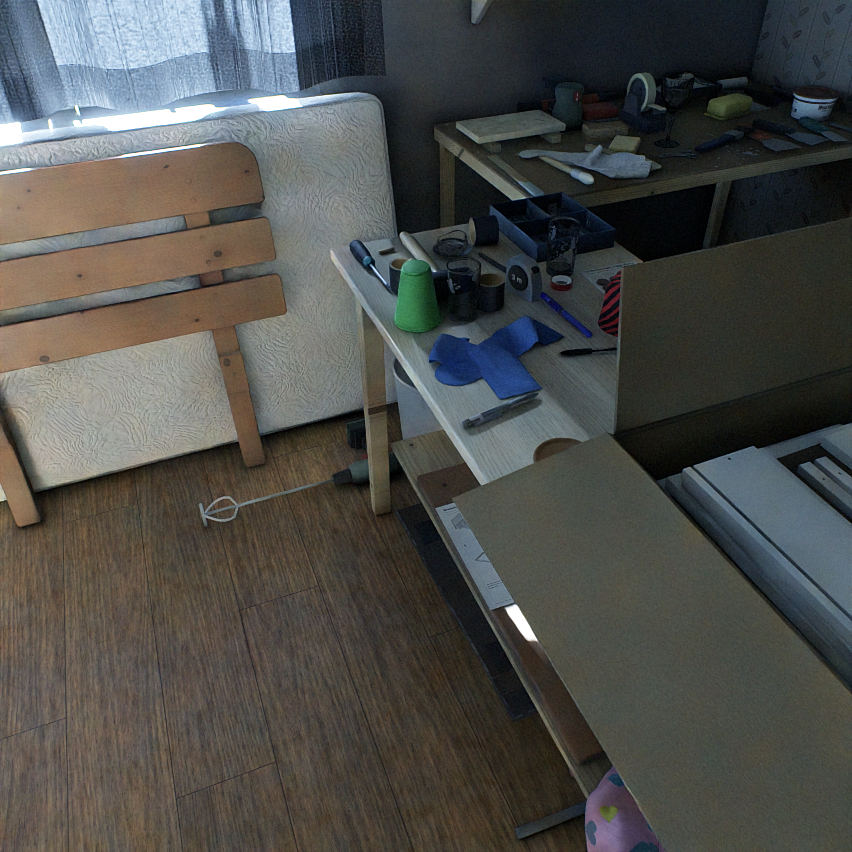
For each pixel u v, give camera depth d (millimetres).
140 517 1994
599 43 2220
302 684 1594
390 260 1508
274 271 1999
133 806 1402
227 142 1777
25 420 1930
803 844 523
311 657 1646
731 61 2423
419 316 1277
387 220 2058
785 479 807
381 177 2003
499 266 1462
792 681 607
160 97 1753
